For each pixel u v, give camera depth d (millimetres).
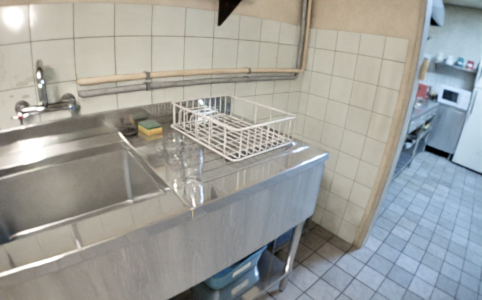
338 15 1377
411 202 2161
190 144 904
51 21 678
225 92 1300
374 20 1225
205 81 1154
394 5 1118
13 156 690
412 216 1952
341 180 1621
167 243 567
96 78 831
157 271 575
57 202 777
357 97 1419
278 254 1544
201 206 584
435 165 3028
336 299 1229
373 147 1407
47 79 738
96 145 832
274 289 1291
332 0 1376
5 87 645
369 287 1296
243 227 748
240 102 1393
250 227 774
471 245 1565
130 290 536
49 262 369
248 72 1306
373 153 1414
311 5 1493
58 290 405
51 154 735
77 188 818
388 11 1152
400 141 1305
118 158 899
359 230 1581
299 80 1672
